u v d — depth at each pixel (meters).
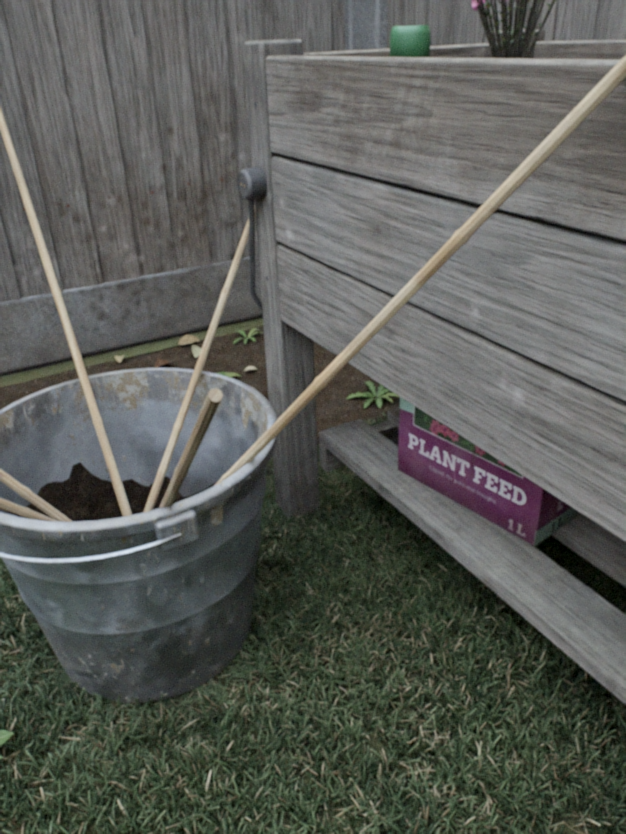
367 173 0.616
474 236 0.518
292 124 0.707
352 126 0.617
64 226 1.436
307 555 0.934
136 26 1.352
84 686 0.751
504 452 0.553
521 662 0.763
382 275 0.637
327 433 0.956
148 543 0.609
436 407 0.618
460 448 0.770
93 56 1.337
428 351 0.606
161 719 0.712
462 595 0.858
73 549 0.599
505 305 0.509
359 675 0.758
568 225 0.442
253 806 0.632
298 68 0.669
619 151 0.397
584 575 0.885
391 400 1.313
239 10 1.436
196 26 1.409
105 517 0.884
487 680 0.760
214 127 1.506
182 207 1.542
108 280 1.527
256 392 0.780
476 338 0.550
